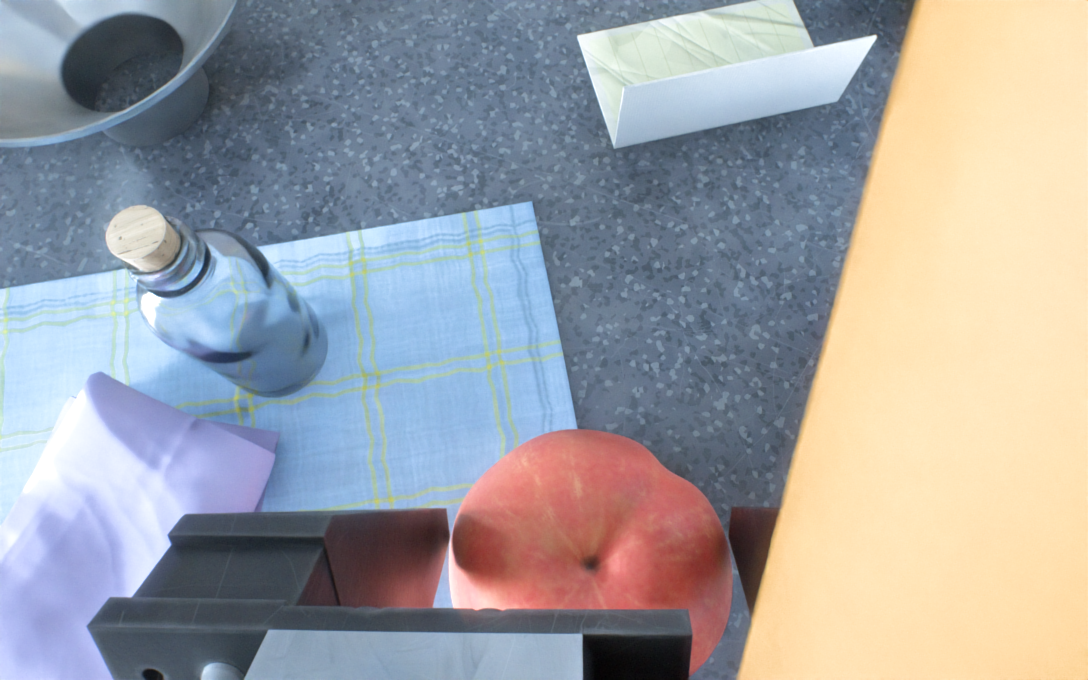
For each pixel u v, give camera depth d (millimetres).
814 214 288
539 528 176
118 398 234
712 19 317
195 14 276
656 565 172
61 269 279
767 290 277
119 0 288
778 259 282
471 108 303
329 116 301
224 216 286
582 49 311
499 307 274
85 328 270
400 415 260
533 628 85
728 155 296
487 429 259
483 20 317
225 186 290
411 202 289
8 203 288
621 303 275
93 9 287
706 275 279
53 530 221
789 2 320
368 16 318
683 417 261
